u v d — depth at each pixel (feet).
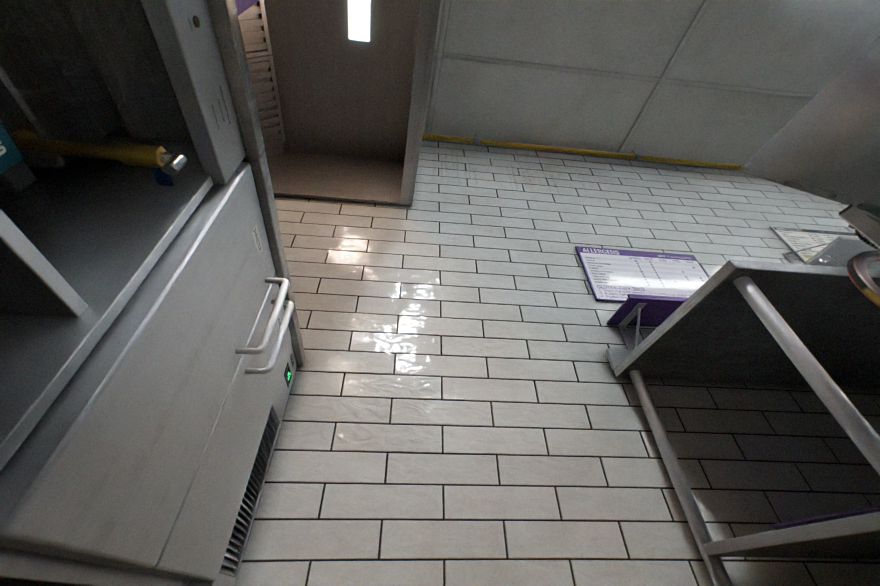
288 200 7.187
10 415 1.271
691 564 3.863
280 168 7.718
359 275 6.068
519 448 4.459
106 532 1.576
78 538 1.430
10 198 1.976
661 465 4.505
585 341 5.654
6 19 1.701
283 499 3.848
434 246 6.738
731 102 8.840
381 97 7.394
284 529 3.682
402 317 5.588
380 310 5.635
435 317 5.667
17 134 1.864
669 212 8.382
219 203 2.273
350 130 7.897
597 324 5.910
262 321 3.227
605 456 4.513
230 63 2.172
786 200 9.330
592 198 8.414
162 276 1.850
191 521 2.317
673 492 4.314
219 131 2.202
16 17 1.742
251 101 2.382
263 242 3.044
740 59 8.153
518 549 3.775
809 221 8.758
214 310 2.310
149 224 1.957
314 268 6.066
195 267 2.033
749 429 4.955
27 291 1.415
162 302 1.770
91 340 1.511
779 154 3.203
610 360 5.345
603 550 3.852
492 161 9.060
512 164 9.067
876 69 2.704
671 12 7.498
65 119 2.019
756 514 4.252
